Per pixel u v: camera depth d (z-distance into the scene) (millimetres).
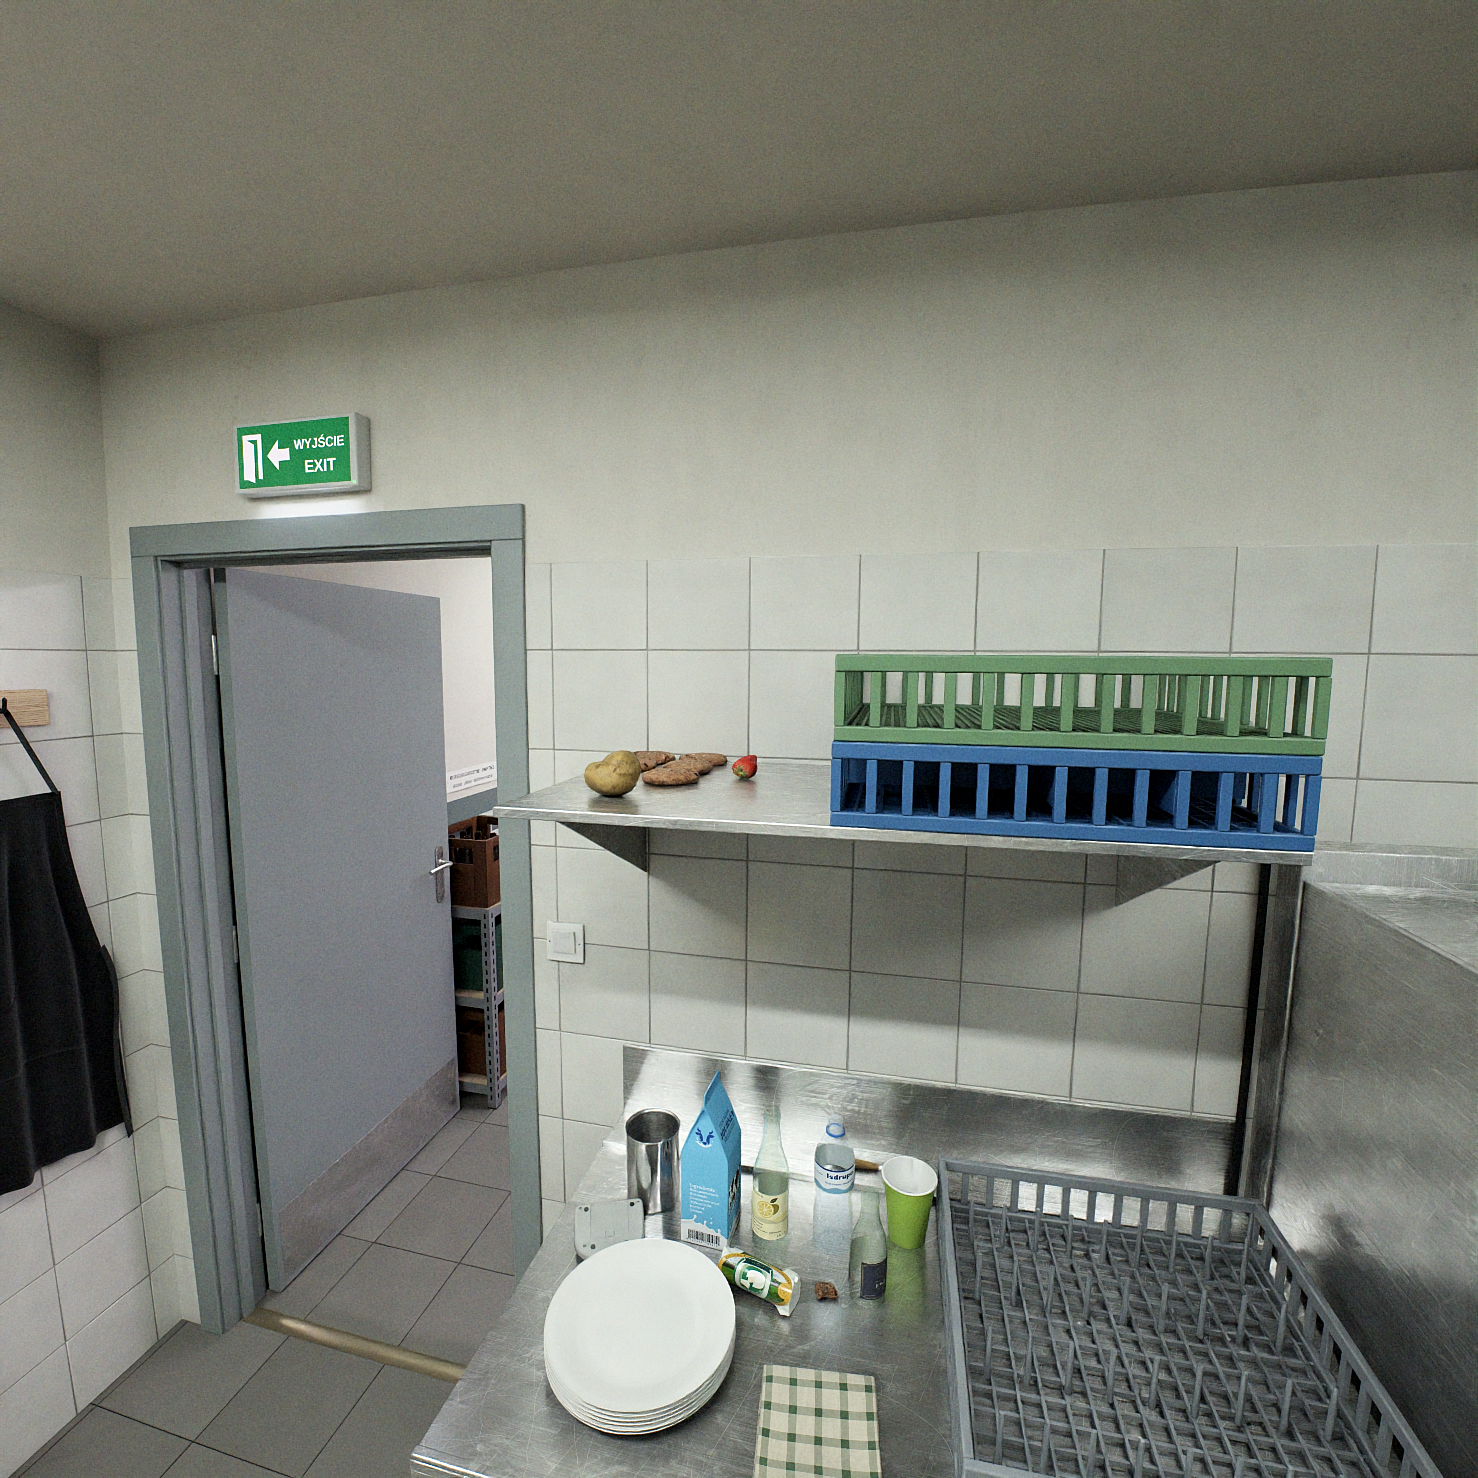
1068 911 1240
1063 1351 945
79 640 1595
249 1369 1730
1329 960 1014
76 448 1575
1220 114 926
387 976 2365
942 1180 1139
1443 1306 765
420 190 1105
